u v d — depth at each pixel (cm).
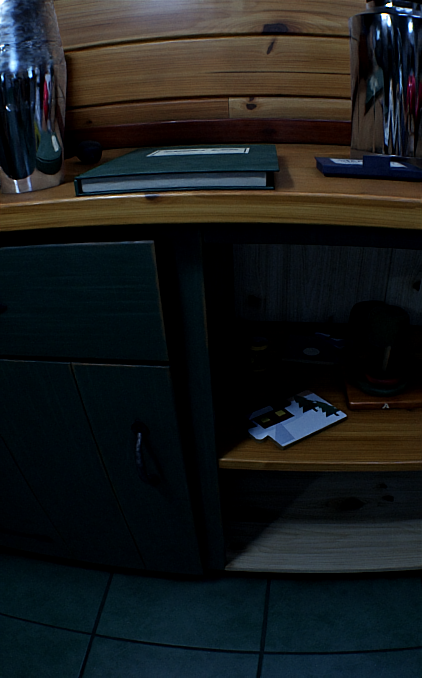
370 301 87.9
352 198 34.9
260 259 85.3
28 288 44.3
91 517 69.4
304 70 64.2
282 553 81.9
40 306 45.5
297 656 68.4
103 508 67.0
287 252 83.9
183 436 56.6
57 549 79.8
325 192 35.3
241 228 40.7
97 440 56.9
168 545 72.2
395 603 77.1
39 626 74.2
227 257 76.2
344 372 73.6
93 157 54.8
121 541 73.4
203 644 72.1
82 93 69.8
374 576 84.1
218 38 62.0
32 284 44.0
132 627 75.6
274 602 80.6
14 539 80.3
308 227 39.9
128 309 44.6
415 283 84.3
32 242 42.1
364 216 35.6
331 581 84.3
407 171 40.1
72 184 43.6
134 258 41.3
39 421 56.1
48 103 37.3
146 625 76.2
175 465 58.1
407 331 80.5
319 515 89.9
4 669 63.3
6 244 42.3
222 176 36.1
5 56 32.2
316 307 90.1
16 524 75.6
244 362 80.3
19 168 40.2
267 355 76.6
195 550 72.4
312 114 68.9
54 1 58.1
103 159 61.0
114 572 88.3
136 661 68.2
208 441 57.5
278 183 38.6
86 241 41.0
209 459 59.7
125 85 68.5
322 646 69.9
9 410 55.7
